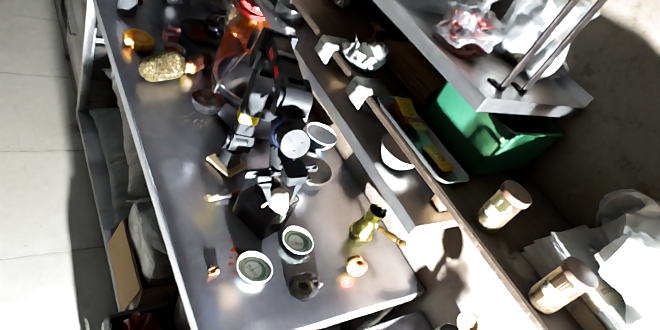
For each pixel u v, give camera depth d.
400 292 1.298
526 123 1.054
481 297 1.200
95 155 2.089
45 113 2.297
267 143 1.517
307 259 1.234
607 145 0.933
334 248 1.308
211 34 1.850
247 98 1.161
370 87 1.036
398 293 1.292
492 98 0.757
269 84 1.142
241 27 1.590
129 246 1.563
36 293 1.682
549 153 1.032
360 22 1.315
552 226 0.948
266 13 1.319
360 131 1.051
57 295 1.709
